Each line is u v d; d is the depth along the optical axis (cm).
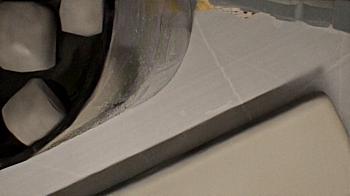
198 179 29.1
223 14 30.6
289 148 28.6
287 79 30.5
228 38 30.6
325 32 30.2
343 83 30.3
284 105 30.6
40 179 31.8
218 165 29.0
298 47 30.4
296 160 28.6
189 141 31.1
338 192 28.5
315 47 30.3
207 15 30.7
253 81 30.6
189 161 29.1
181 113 31.0
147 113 31.2
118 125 31.3
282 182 28.7
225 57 30.7
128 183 29.7
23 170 31.9
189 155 29.3
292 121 28.6
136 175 30.8
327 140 28.5
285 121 28.6
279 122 28.7
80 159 31.6
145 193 29.3
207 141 31.0
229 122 30.8
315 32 30.3
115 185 30.8
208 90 30.9
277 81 30.5
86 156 31.5
